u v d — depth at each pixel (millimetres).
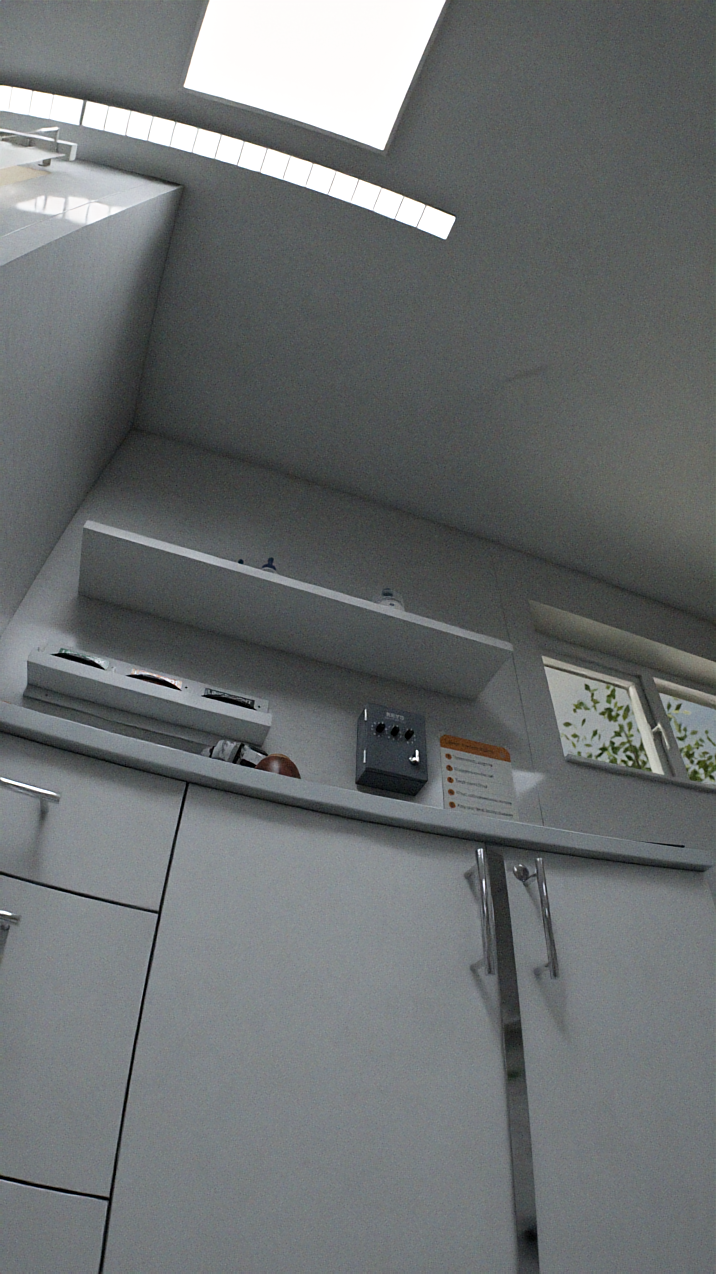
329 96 1372
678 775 2067
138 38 1265
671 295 1744
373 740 1441
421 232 1664
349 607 1527
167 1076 518
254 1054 563
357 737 1519
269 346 1917
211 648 1555
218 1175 466
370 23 1236
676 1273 481
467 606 2068
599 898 850
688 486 2225
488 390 2009
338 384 2008
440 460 2197
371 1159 519
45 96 1326
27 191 1103
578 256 1687
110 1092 487
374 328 1874
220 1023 574
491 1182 530
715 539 2388
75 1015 526
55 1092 468
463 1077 611
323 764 1437
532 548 2452
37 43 1241
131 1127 471
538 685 1917
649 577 2536
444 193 1583
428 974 690
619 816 1647
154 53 1298
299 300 1814
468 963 716
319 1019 612
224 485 2055
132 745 744
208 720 1339
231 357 1942
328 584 1891
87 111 1365
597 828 1589
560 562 2496
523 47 1288
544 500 2298
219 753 1035
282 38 1262
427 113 1429
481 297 1794
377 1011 639
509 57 1310
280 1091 544
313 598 1509
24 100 1326
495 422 2088
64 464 1456
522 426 2094
